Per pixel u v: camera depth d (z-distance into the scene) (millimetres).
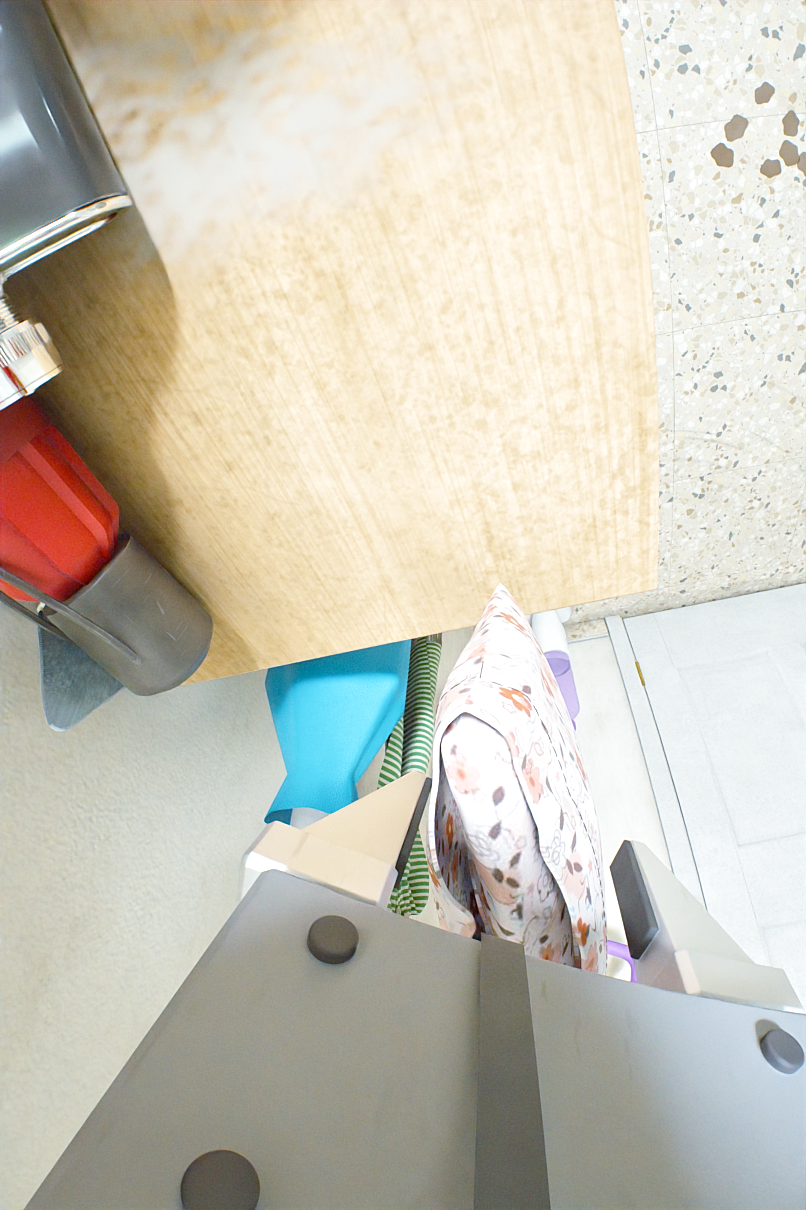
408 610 204
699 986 66
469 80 78
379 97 80
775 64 531
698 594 1532
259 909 54
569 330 121
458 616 207
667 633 1519
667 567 1449
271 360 128
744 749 1205
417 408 139
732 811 1123
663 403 1065
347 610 205
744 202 726
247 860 70
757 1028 52
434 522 171
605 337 122
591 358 127
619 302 115
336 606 203
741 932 936
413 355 127
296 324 120
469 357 128
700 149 667
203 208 96
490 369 130
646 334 120
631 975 795
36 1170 128
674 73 575
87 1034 178
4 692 187
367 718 290
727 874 1025
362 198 97
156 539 176
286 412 140
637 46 550
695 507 1281
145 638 157
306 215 100
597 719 1401
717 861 1052
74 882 200
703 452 1154
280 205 98
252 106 80
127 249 102
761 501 1252
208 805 305
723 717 1282
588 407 138
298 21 67
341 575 190
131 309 114
